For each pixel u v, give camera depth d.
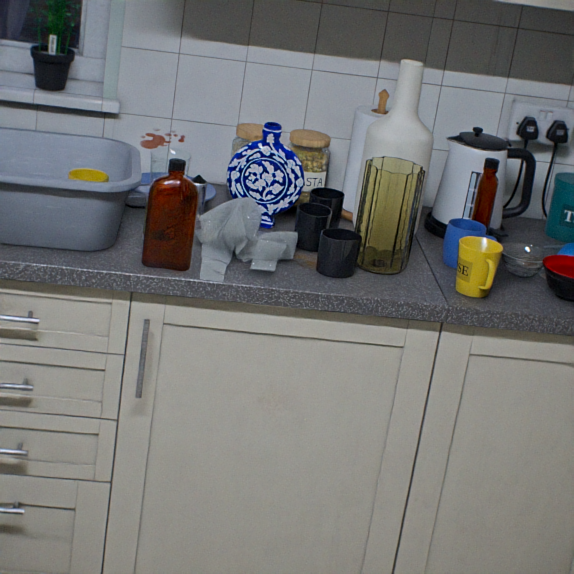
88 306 2.648
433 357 2.743
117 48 3.056
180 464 2.794
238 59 3.079
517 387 2.788
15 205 2.602
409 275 2.801
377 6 3.060
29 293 2.622
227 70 3.086
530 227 3.214
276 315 2.681
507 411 2.807
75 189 2.597
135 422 2.743
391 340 2.721
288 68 3.096
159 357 2.700
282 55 3.084
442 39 3.101
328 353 2.727
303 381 2.746
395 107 2.823
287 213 3.057
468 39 3.106
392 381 2.762
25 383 2.663
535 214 3.279
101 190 2.585
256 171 2.895
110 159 2.860
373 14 3.066
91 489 2.792
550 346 2.753
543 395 2.800
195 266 2.678
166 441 2.771
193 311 2.663
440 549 2.919
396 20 3.075
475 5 3.078
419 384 2.763
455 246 2.853
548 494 2.890
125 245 2.730
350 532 2.888
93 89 3.143
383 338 2.718
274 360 2.723
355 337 2.712
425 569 2.935
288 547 2.889
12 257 2.588
